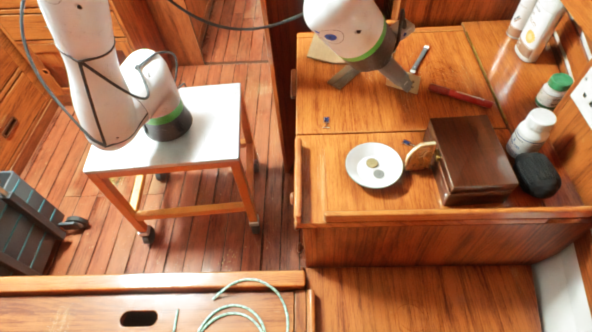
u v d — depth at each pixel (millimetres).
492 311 756
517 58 901
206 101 1240
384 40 646
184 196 1611
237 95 1250
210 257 1437
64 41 650
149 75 977
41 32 1631
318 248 748
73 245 1496
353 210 673
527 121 668
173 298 802
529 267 806
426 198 681
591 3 629
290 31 1213
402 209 670
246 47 2228
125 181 1675
